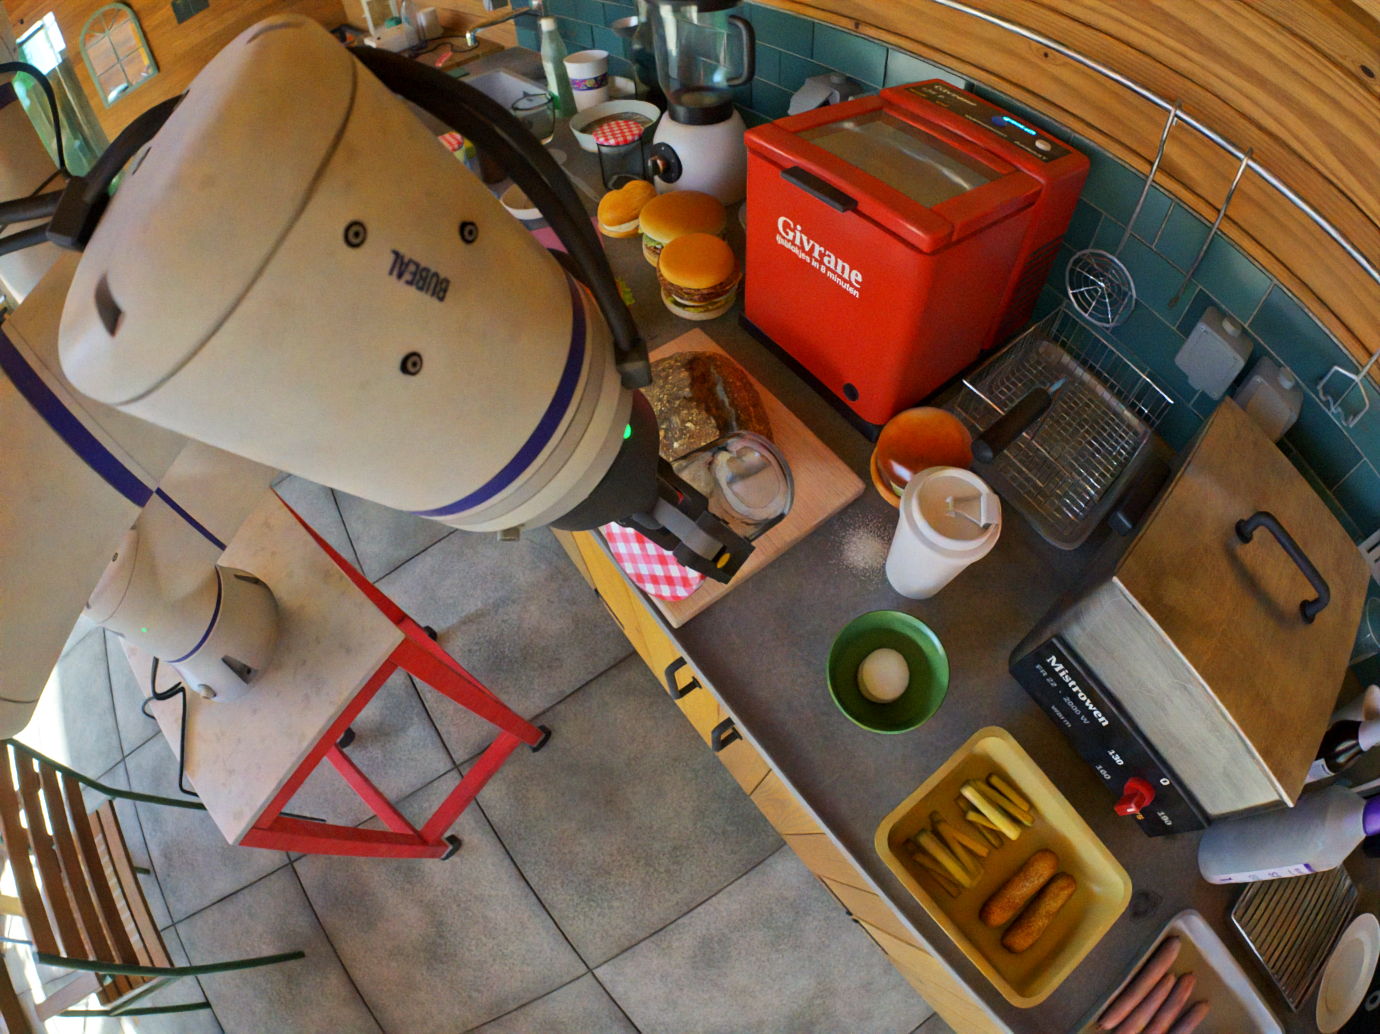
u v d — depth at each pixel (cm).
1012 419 43.5
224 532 59.8
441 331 12.8
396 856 97.6
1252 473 38.2
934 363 61.6
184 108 8.4
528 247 15.8
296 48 7.7
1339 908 27.3
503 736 121.0
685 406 59.1
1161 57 38.8
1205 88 37.4
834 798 49.1
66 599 13.6
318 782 133.4
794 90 89.0
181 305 7.8
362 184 9.7
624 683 147.0
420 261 11.6
